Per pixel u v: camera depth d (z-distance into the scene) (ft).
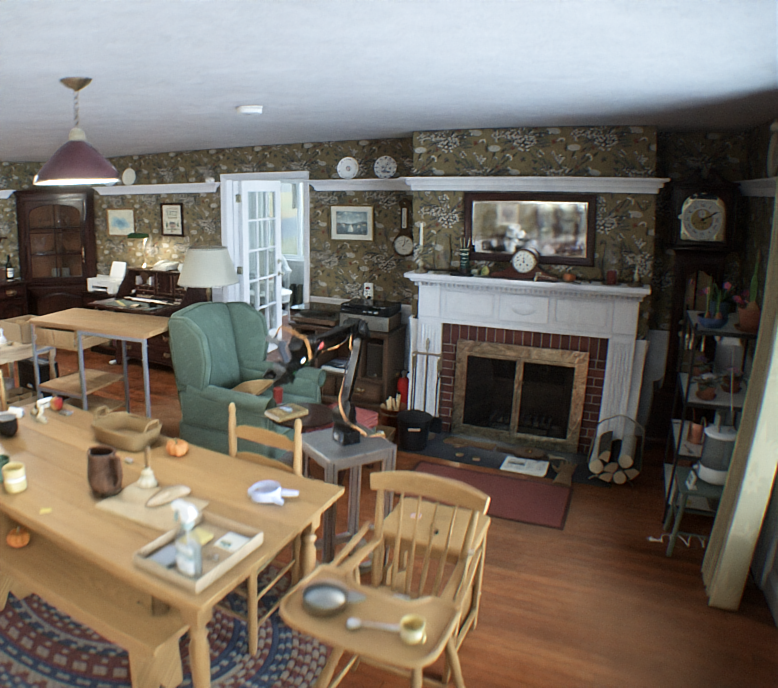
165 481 7.385
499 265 13.224
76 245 24.057
